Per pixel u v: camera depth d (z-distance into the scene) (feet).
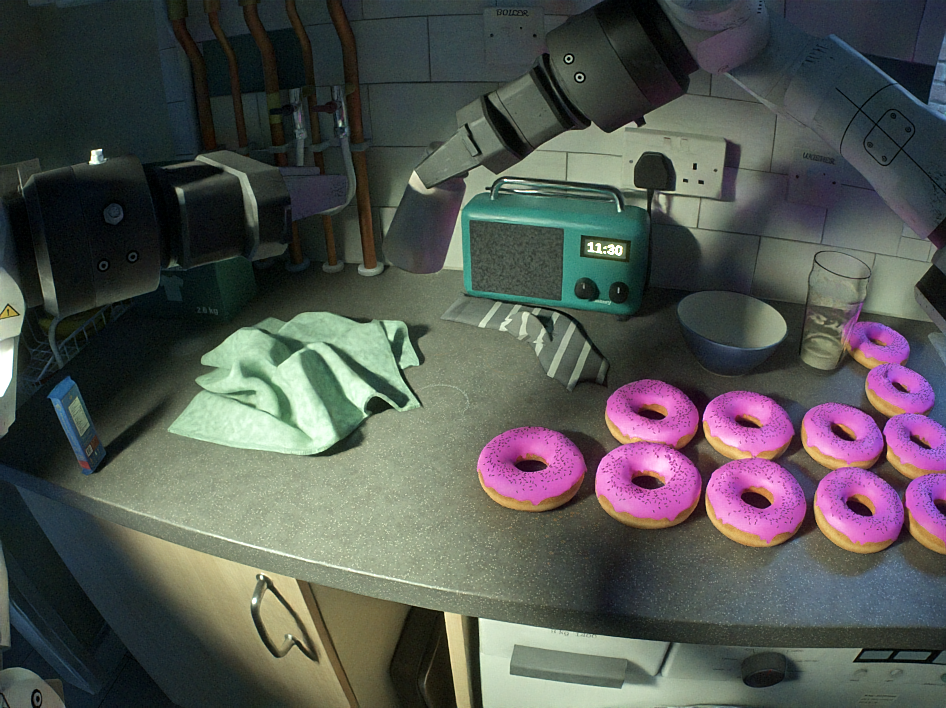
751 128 2.619
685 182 2.733
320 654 2.373
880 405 2.206
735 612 1.566
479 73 2.784
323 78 2.947
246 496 2.005
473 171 3.069
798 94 1.088
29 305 0.964
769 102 1.261
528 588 1.693
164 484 2.043
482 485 1.978
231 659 2.701
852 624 1.466
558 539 1.840
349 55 2.737
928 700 1.853
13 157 3.092
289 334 2.596
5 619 0.686
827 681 1.849
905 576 1.570
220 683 2.984
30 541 3.488
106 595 2.752
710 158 2.640
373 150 3.119
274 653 2.184
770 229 2.862
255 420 2.218
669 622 1.578
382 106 2.974
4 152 3.018
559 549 1.808
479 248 2.852
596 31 1.229
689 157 2.663
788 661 1.811
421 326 2.904
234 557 1.892
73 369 2.682
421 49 2.772
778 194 2.756
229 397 2.452
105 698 3.997
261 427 2.192
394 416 2.357
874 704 1.925
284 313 3.053
